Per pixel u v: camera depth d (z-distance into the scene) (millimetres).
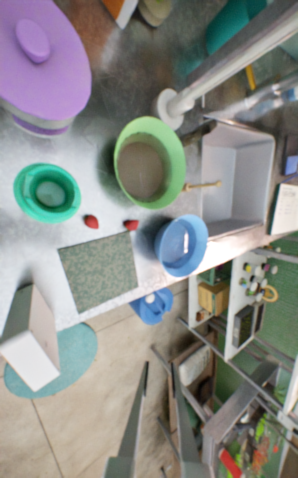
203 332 2254
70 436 1441
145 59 298
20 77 156
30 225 259
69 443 1451
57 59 167
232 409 1173
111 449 1760
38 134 231
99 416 1571
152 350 1723
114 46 269
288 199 719
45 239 274
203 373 2039
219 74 215
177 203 408
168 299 1193
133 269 375
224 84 408
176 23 314
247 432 1522
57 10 160
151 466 2266
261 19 232
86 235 308
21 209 249
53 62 166
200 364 1768
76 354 654
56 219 272
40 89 165
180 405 115
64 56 170
